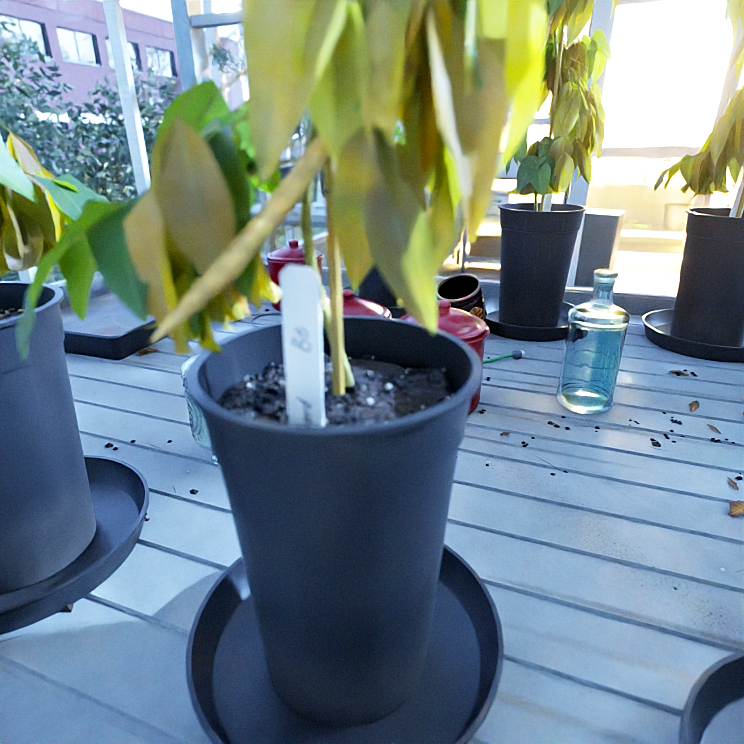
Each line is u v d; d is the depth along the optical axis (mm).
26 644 386
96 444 643
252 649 377
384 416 270
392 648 302
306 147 231
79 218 204
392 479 237
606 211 2531
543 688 353
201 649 359
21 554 416
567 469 590
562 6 789
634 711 338
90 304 1196
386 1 175
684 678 358
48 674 364
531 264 942
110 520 507
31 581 430
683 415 703
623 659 372
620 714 336
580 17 782
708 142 822
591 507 527
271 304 1164
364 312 713
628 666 367
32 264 364
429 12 171
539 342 963
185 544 482
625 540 483
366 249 202
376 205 187
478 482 567
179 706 343
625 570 449
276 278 1110
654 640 386
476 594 398
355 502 240
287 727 326
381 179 186
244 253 194
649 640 386
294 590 272
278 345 345
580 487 558
